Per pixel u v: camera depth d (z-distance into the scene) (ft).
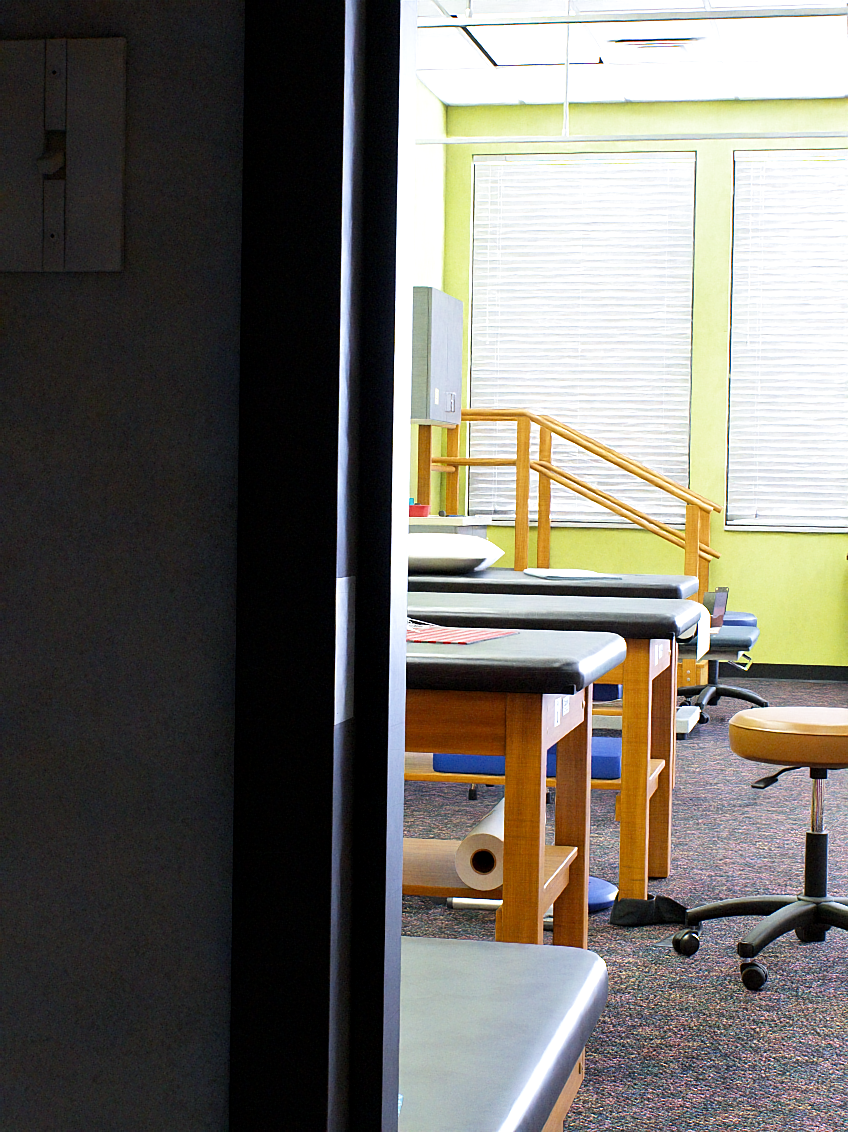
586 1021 7.542
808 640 38.786
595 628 16.473
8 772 3.451
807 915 14.988
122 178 3.362
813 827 15.171
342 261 3.274
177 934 3.399
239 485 3.312
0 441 3.436
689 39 33.812
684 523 39.233
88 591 3.412
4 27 3.411
